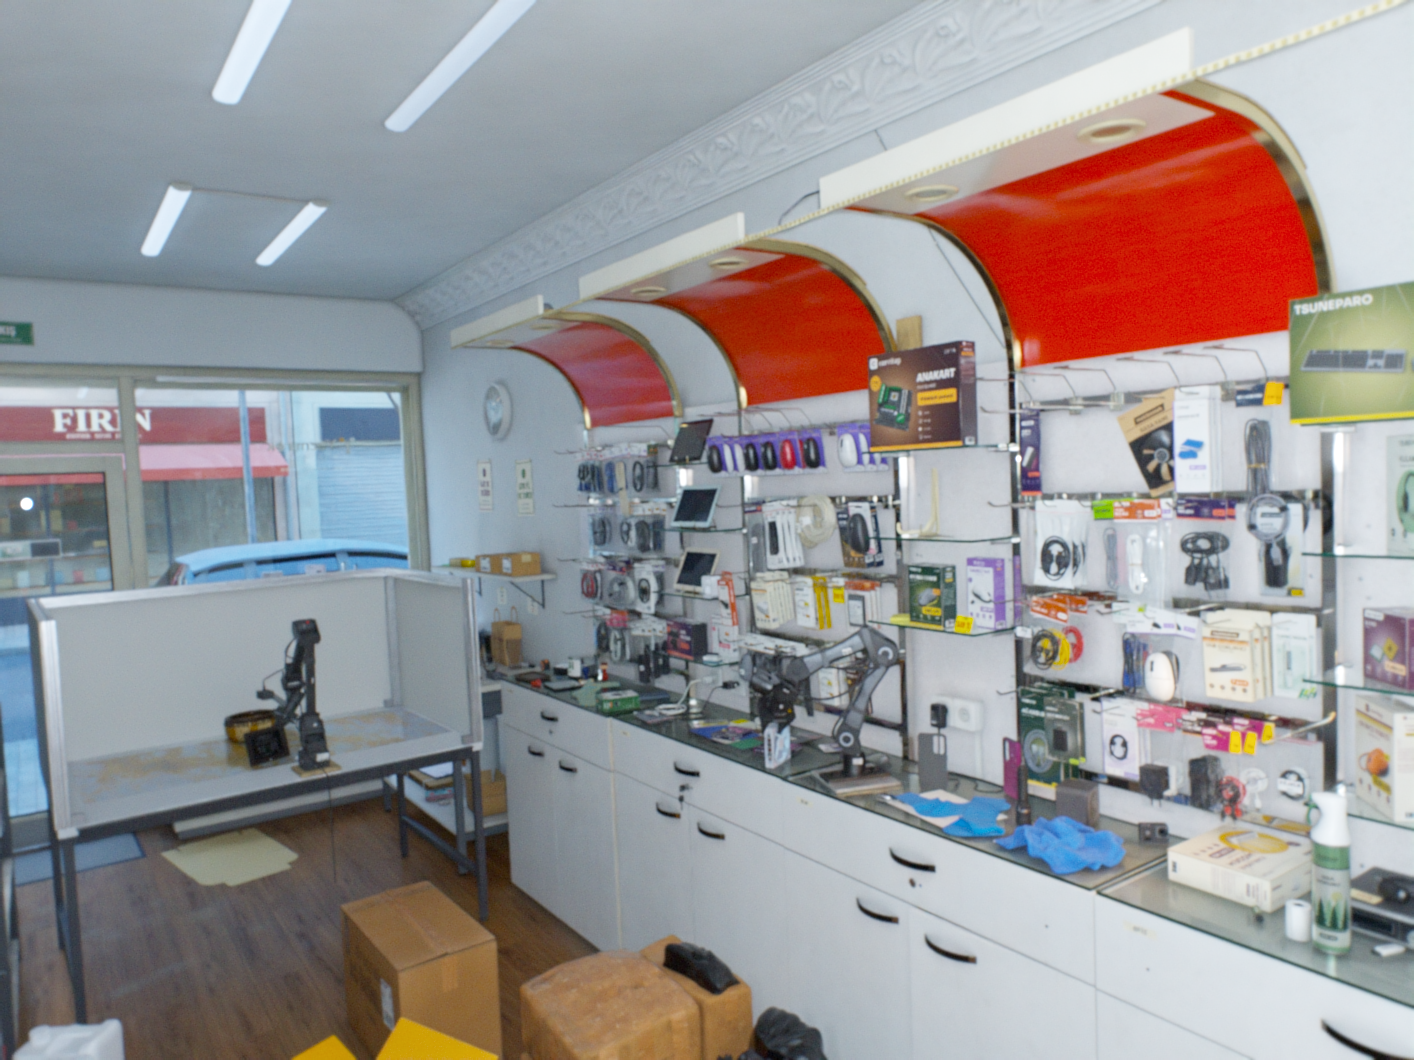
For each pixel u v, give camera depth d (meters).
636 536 4.232
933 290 2.809
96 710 4.181
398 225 4.455
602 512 4.183
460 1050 2.665
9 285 5.096
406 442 6.623
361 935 3.219
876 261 2.985
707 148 3.472
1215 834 2.082
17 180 3.619
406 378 6.384
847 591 2.999
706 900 3.183
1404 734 1.749
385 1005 3.051
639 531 3.869
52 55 2.625
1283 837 2.092
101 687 4.190
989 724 2.721
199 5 2.393
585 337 3.925
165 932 4.213
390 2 2.418
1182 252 2.107
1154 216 2.082
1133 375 2.302
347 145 3.401
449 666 4.392
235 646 4.503
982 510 2.692
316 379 6.010
